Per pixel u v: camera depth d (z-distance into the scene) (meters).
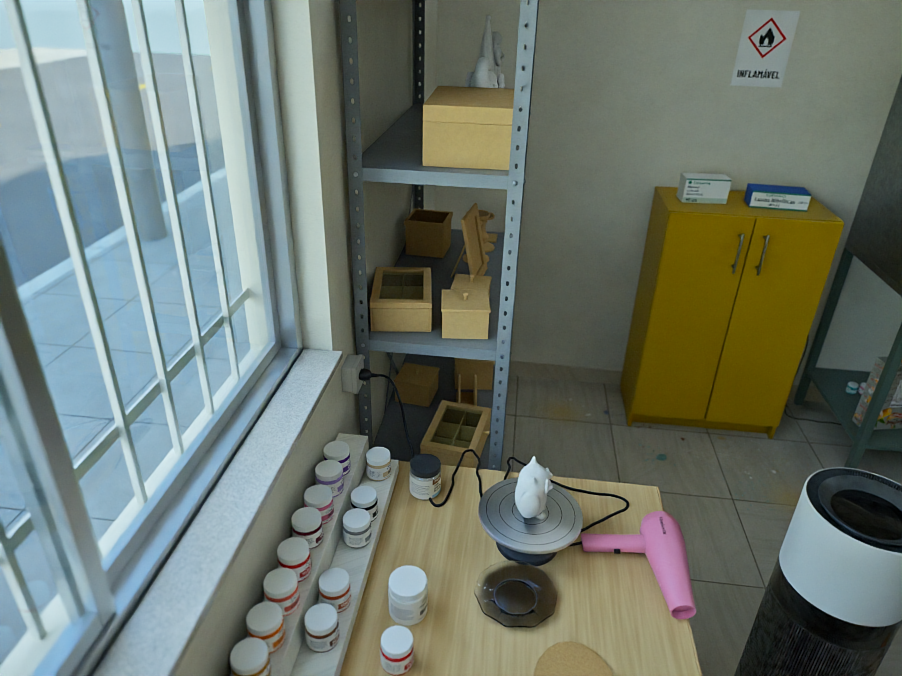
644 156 2.877
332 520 1.338
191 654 0.930
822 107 2.700
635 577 1.356
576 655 1.185
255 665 0.989
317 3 1.235
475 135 1.468
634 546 1.376
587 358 3.385
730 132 2.788
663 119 2.796
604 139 2.864
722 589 2.278
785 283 2.667
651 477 2.787
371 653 1.188
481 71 1.728
